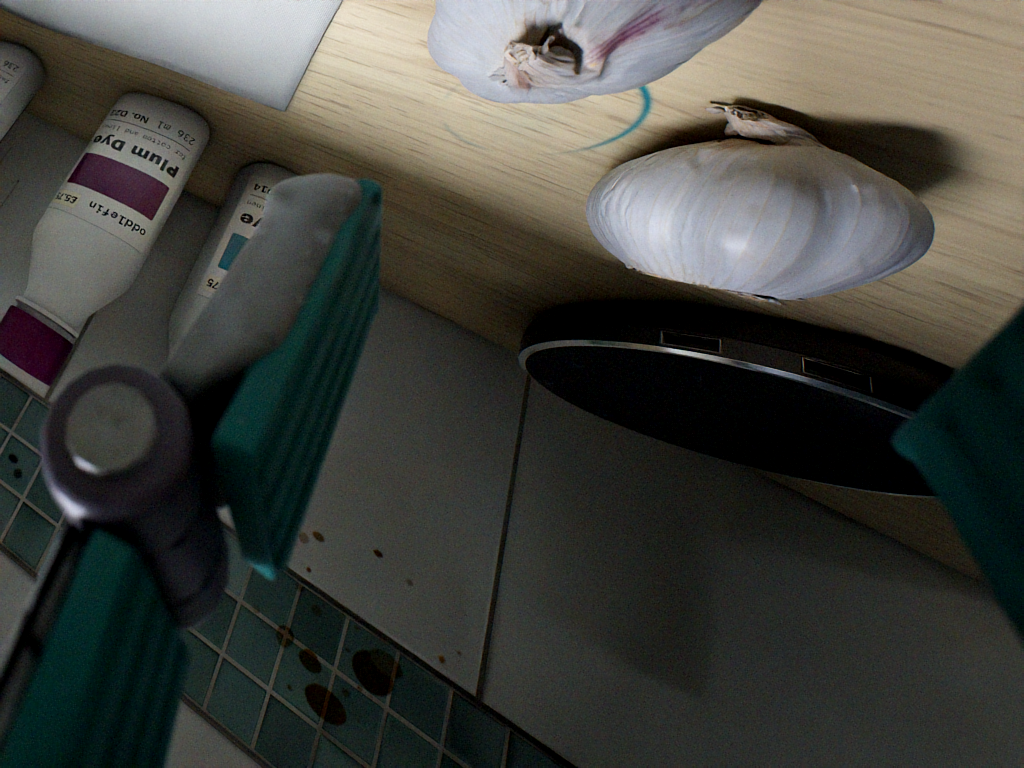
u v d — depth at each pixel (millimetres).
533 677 212
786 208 102
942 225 116
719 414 182
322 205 55
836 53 102
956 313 130
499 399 261
